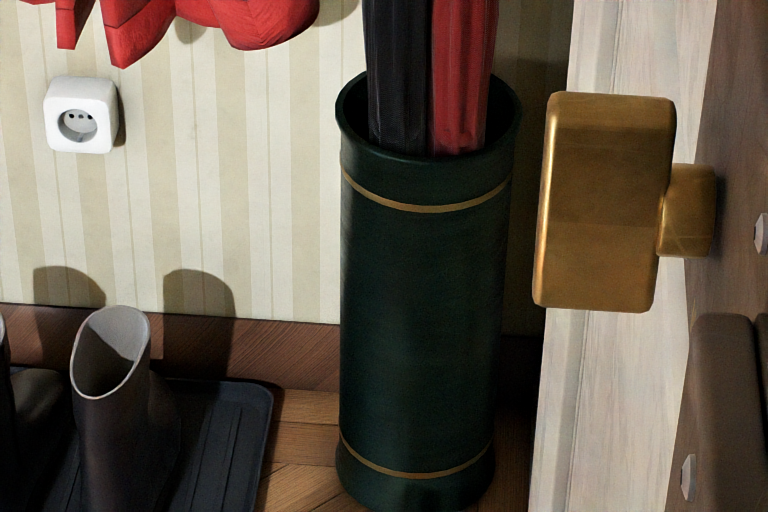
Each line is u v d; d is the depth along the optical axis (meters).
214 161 2.012
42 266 2.118
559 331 1.397
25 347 2.176
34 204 2.066
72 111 1.961
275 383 2.179
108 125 1.947
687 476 0.239
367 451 1.992
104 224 2.075
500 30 1.889
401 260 1.819
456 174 1.759
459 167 1.749
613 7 1.214
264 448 2.076
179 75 1.950
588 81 1.257
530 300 2.092
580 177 0.319
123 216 2.066
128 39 1.739
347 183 1.820
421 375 1.904
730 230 0.308
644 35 1.008
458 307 1.859
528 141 1.966
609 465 1.115
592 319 1.310
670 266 0.821
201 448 2.096
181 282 2.116
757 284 0.274
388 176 1.767
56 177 2.042
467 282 1.845
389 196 1.780
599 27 1.224
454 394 1.929
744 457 0.231
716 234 0.327
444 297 1.846
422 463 1.977
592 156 0.316
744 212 0.293
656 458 0.793
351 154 1.792
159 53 1.936
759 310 0.270
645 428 0.853
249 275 2.102
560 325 1.393
